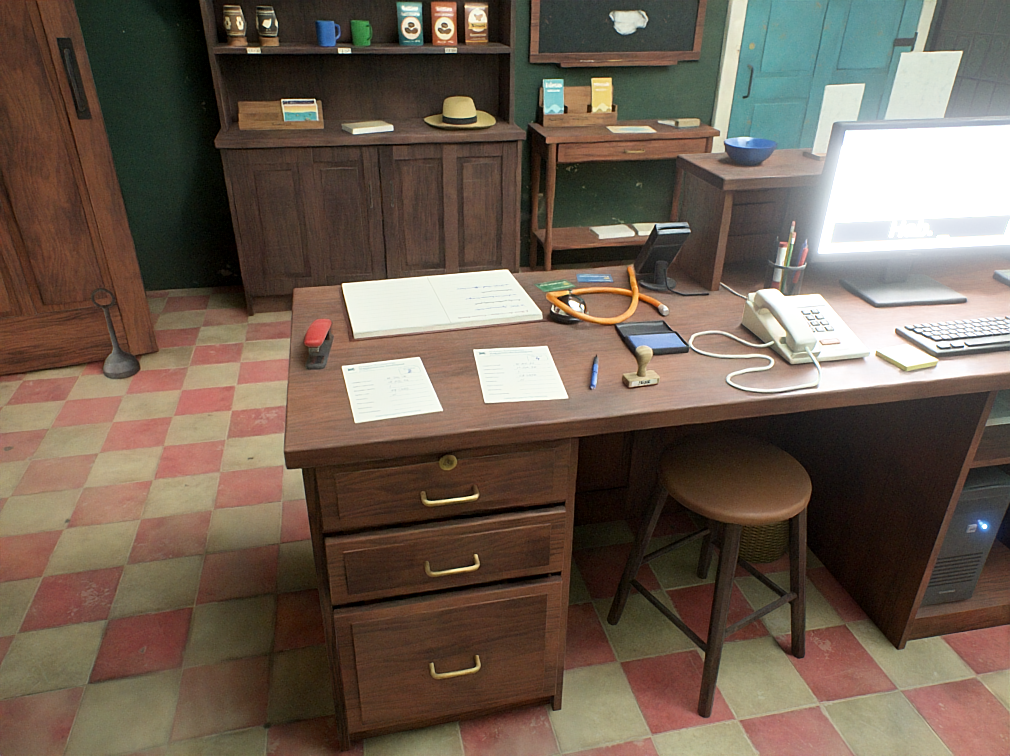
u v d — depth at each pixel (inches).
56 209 111.26
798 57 155.36
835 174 63.83
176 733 64.38
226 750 63.00
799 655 71.71
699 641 65.45
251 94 137.57
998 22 147.11
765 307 60.89
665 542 86.07
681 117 157.53
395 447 48.28
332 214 134.88
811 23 152.72
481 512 54.31
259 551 84.09
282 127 133.39
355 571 53.00
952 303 68.46
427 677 59.51
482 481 51.74
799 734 64.90
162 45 131.76
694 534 75.36
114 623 74.93
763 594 79.15
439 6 132.94
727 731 64.99
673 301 68.40
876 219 66.38
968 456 62.49
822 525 82.60
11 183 107.76
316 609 76.59
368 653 56.92
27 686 68.57
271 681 69.02
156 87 134.48
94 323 120.01
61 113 106.77
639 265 71.80
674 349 58.75
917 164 64.52
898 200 65.83
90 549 84.27
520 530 54.55
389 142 130.46
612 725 65.28
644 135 142.97
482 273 72.30
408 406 51.34
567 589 59.81
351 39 136.90
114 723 65.24
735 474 63.93
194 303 145.39
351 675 57.81
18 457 99.73
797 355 56.94
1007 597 75.37
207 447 102.10
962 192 66.39
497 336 61.48
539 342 60.57
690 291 70.57
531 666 61.55
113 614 75.95
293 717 65.71
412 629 56.77
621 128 146.76
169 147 139.34
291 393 52.87
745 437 69.03
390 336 60.92
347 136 129.08
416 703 60.61
